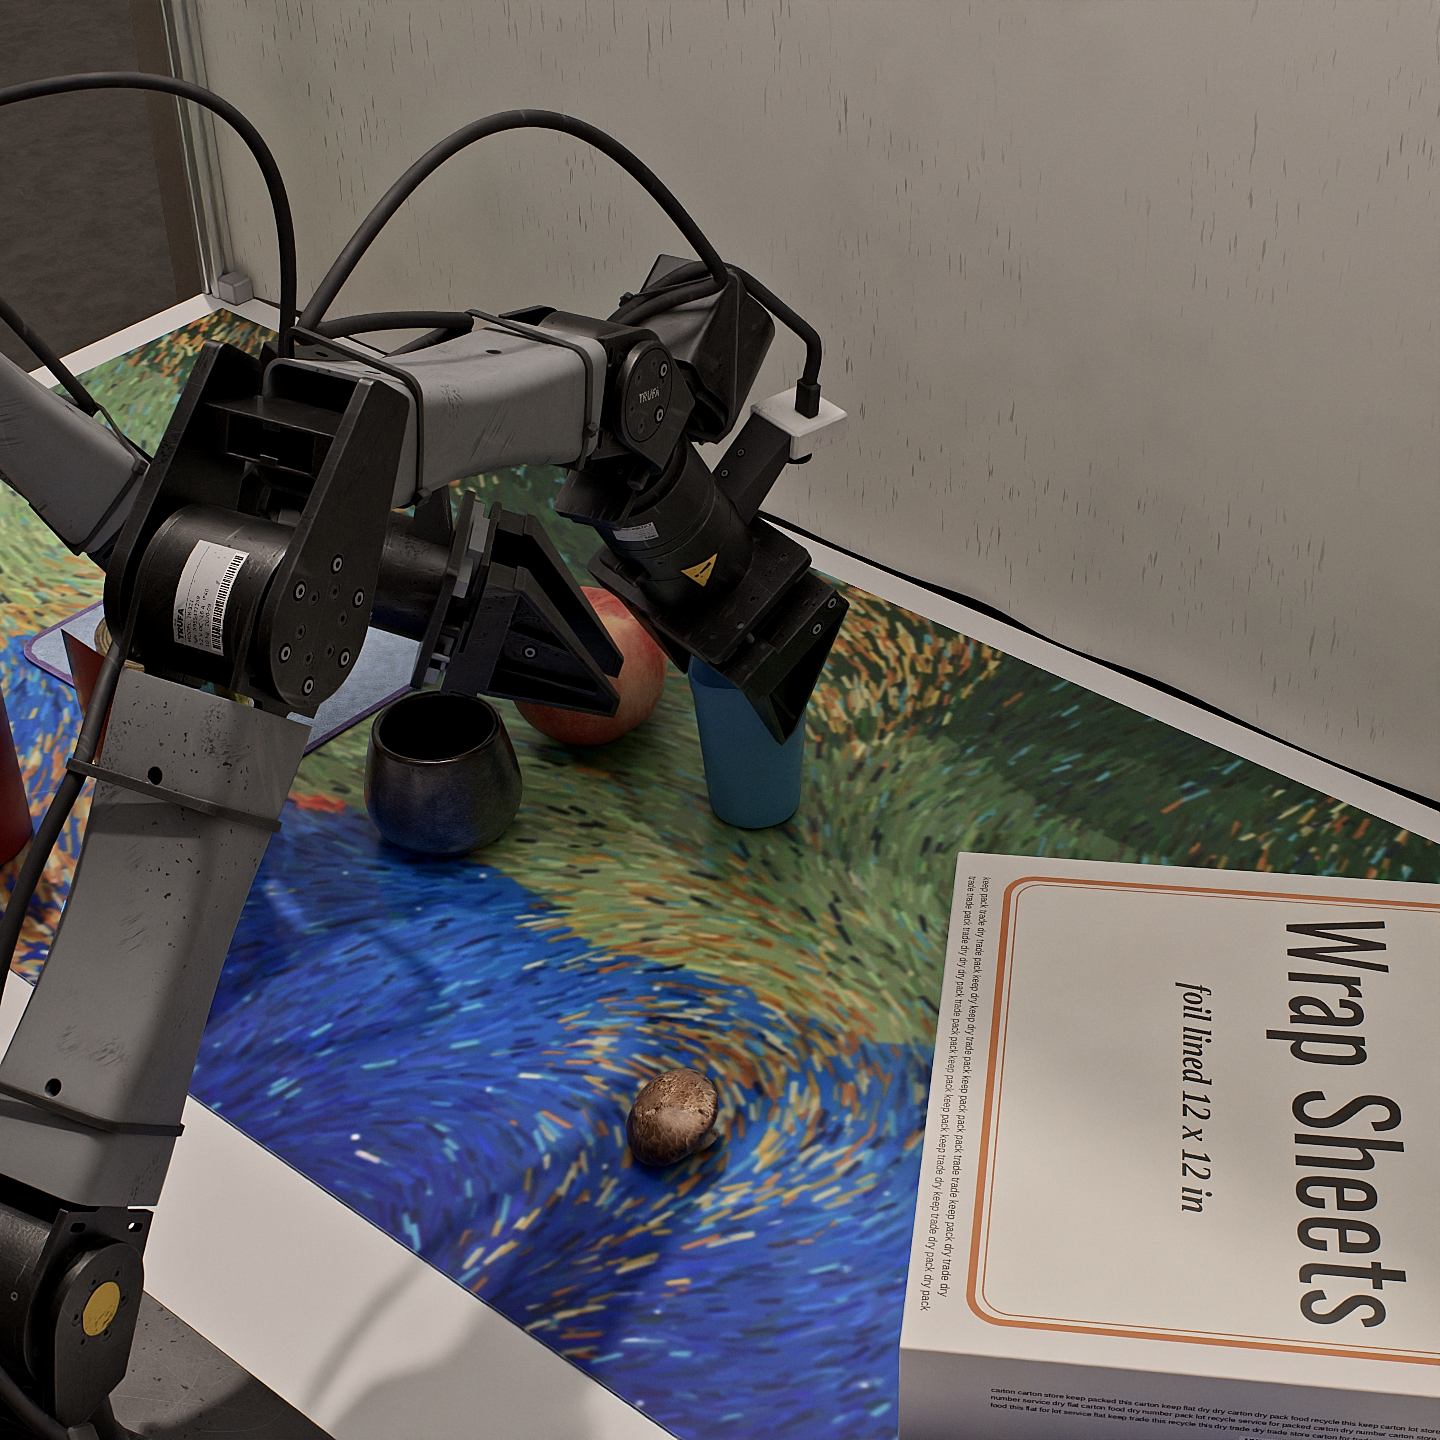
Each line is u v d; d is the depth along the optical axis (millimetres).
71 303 3845
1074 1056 1197
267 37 1853
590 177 1689
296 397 1037
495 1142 1263
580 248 1727
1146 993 1229
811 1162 1246
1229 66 1330
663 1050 1311
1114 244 1427
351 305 1925
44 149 4299
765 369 1663
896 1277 1186
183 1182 1251
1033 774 1485
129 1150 975
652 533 1260
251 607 965
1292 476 1418
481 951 1376
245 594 967
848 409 1627
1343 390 1369
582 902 1406
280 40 1844
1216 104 1345
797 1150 1252
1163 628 1537
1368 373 1354
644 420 1189
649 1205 1226
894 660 1580
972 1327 1070
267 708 987
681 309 1260
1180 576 1510
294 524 1357
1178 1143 1150
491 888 1418
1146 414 1469
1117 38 1363
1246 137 1342
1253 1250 1099
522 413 1098
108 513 1277
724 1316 1171
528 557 1412
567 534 1707
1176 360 1439
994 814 1456
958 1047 1204
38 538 1723
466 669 1373
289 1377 1153
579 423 1144
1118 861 1420
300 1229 1224
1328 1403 1046
